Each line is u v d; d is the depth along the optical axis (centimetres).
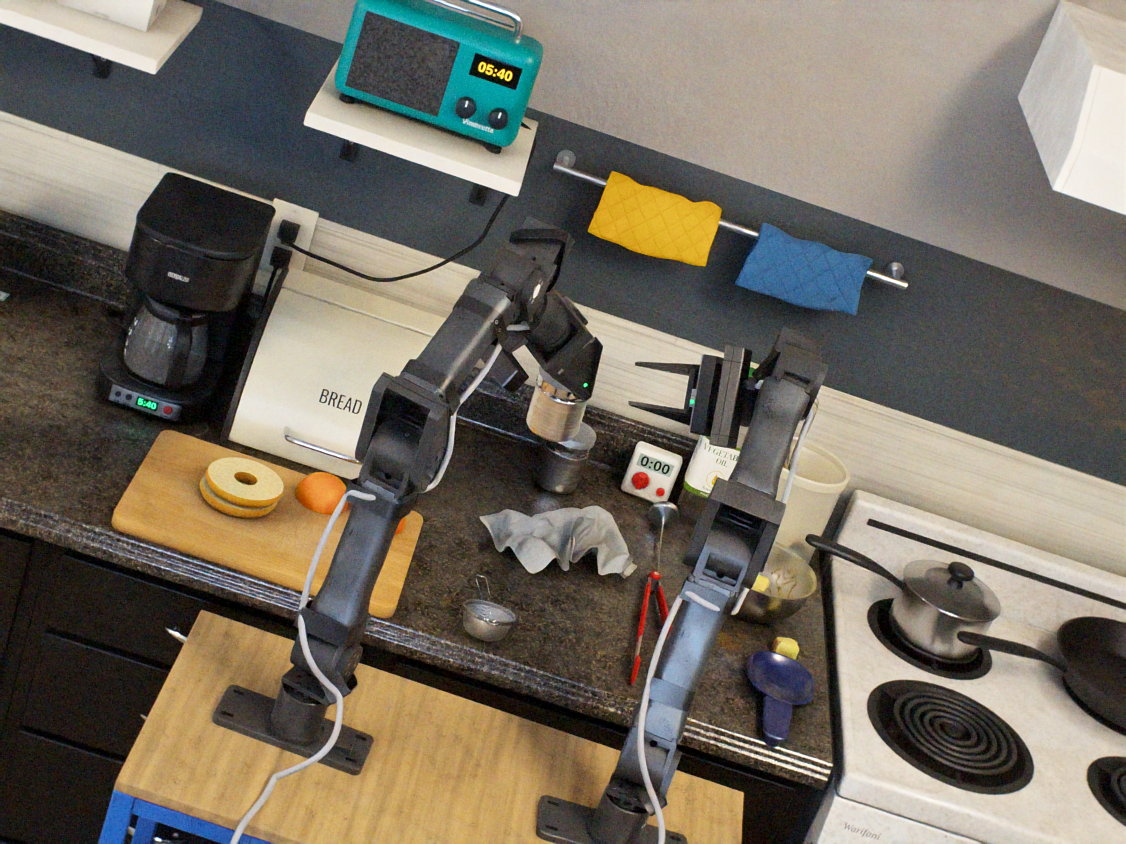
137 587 279.4
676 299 322.8
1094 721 313.8
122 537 274.5
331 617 250.6
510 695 282.9
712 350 325.5
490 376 329.1
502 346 252.7
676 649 253.1
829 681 307.8
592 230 310.4
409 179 317.8
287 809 245.6
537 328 264.2
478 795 259.2
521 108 291.2
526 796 262.1
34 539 278.6
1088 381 323.5
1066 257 315.4
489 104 290.8
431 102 291.0
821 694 295.7
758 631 305.0
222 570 275.4
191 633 269.2
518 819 257.7
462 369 245.7
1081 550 335.7
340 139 315.9
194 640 268.1
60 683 286.7
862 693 299.7
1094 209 311.9
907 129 308.9
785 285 311.7
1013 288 318.0
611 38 306.4
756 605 300.7
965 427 328.2
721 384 265.5
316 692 253.6
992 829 282.7
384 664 282.8
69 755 291.6
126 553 274.7
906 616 313.3
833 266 311.1
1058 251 315.1
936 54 304.0
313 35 309.5
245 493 282.3
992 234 314.7
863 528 329.2
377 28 287.2
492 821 255.7
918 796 281.5
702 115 310.3
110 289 326.7
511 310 252.0
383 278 317.3
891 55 304.5
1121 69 273.4
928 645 312.1
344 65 290.2
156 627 281.8
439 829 251.2
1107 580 330.7
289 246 322.9
